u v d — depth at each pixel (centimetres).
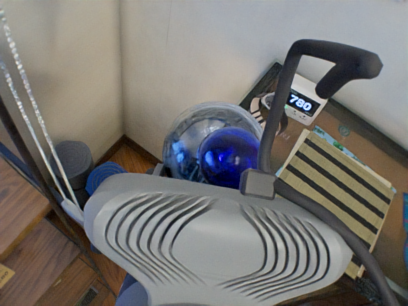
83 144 105.5
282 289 11.5
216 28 82.5
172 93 113.2
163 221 10.7
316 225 11.1
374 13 57.6
